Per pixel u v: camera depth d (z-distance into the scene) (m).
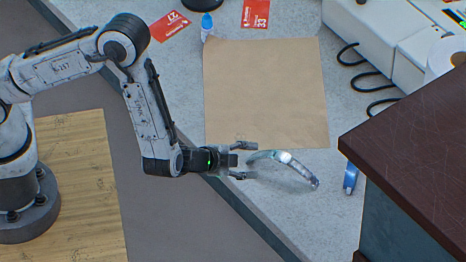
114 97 3.575
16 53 3.675
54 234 2.369
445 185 1.971
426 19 2.559
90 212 2.398
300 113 2.541
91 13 2.704
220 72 2.604
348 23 2.598
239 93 2.571
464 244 1.907
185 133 2.511
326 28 2.678
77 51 2.022
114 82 3.458
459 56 2.327
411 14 2.567
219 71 2.606
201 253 3.269
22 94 2.112
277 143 2.496
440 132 2.033
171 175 2.121
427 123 2.044
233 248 3.278
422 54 2.485
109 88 3.595
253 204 2.414
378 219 2.188
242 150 2.486
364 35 2.573
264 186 2.436
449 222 1.931
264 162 2.469
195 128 2.519
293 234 2.371
